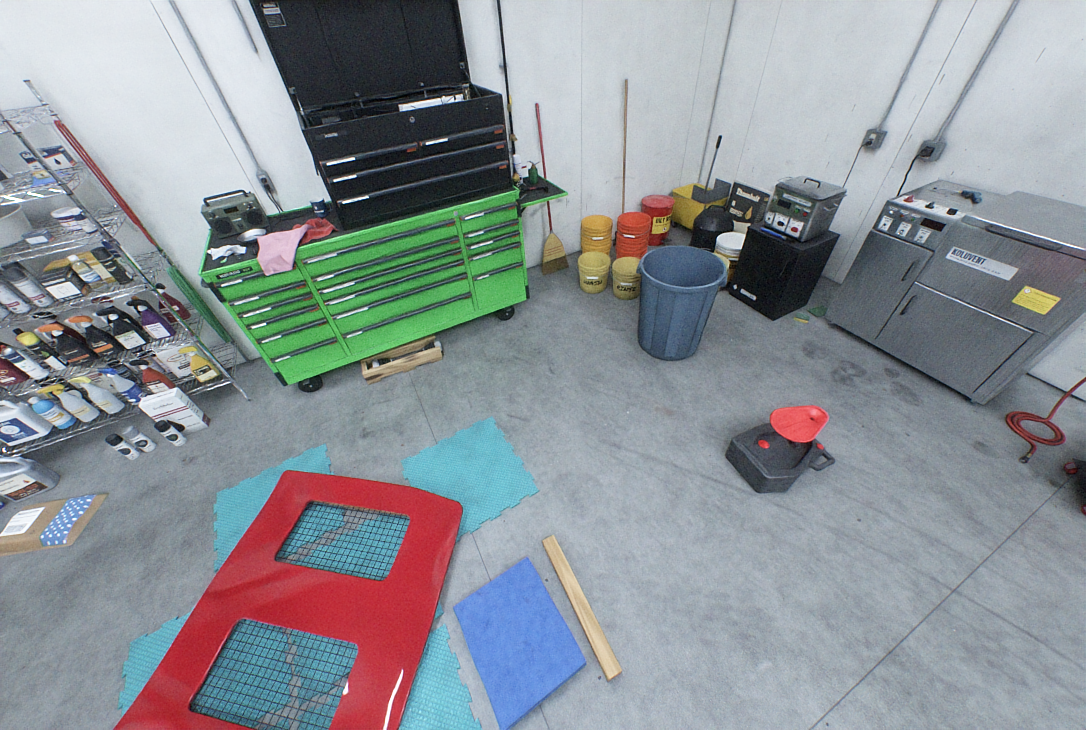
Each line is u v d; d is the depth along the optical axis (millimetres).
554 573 1859
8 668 1723
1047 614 1624
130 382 2449
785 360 2760
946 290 2274
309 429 2588
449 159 2351
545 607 1676
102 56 1927
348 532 2067
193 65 2082
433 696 1553
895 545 1851
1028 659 1526
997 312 2117
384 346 2806
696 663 1583
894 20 2483
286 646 1707
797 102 3139
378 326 2660
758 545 1890
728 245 3303
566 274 3762
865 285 2624
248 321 2282
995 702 1445
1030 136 2174
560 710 1507
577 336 3093
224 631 1722
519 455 2340
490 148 2425
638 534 1964
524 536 1993
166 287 2588
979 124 2324
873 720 1432
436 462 2331
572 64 2969
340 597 1774
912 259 2347
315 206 2425
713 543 1910
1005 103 2210
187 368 2664
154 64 2018
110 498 2308
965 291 2201
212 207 2243
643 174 3871
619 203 3940
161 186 2296
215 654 1669
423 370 2925
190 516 2192
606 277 3442
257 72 2209
